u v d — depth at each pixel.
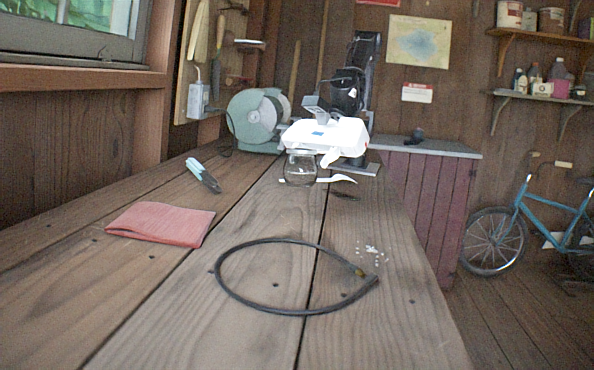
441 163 1.881
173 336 0.308
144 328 0.312
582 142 2.143
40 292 0.334
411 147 1.890
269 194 0.802
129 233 0.501
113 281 0.380
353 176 1.036
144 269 0.420
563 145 2.163
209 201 0.710
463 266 2.027
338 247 0.562
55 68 0.537
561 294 1.816
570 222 2.154
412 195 1.901
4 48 0.494
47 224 0.480
